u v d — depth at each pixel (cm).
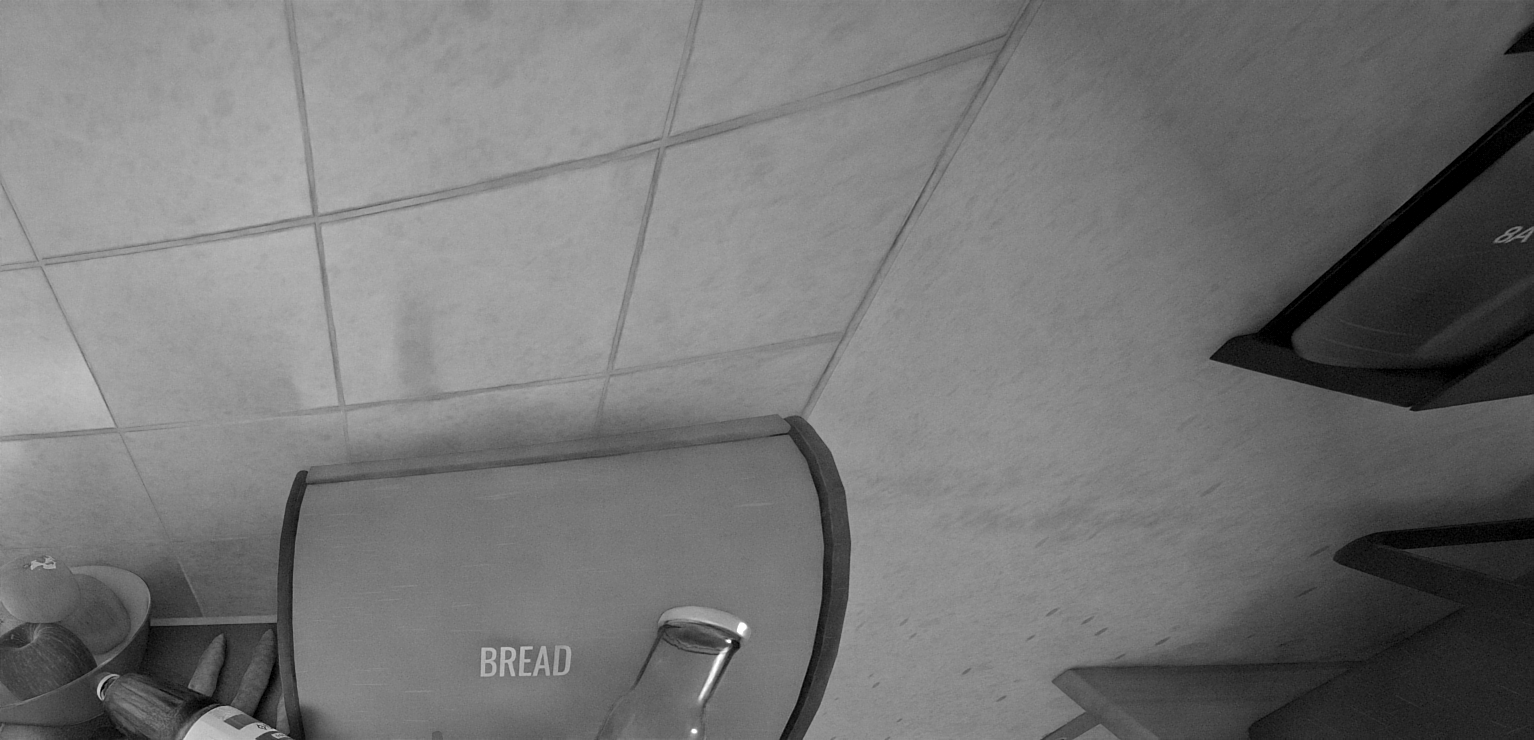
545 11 26.7
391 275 34.2
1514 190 27.0
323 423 41.4
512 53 27.6
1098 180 30.0
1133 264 32.2
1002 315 33.9
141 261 35.4
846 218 30.7
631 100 28.3
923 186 29.9
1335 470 39.2
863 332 34.7
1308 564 43.9
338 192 31.7
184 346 38.6
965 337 34.7
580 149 29.6
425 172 30.8
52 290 37.4
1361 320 29.7
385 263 33.8
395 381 38.6
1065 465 39.6
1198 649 49.9
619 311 34.3
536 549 33.3
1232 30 27.1
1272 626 47.8
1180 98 28.3
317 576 35.8
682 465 33.7
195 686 49.1
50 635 43.6
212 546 51.4
